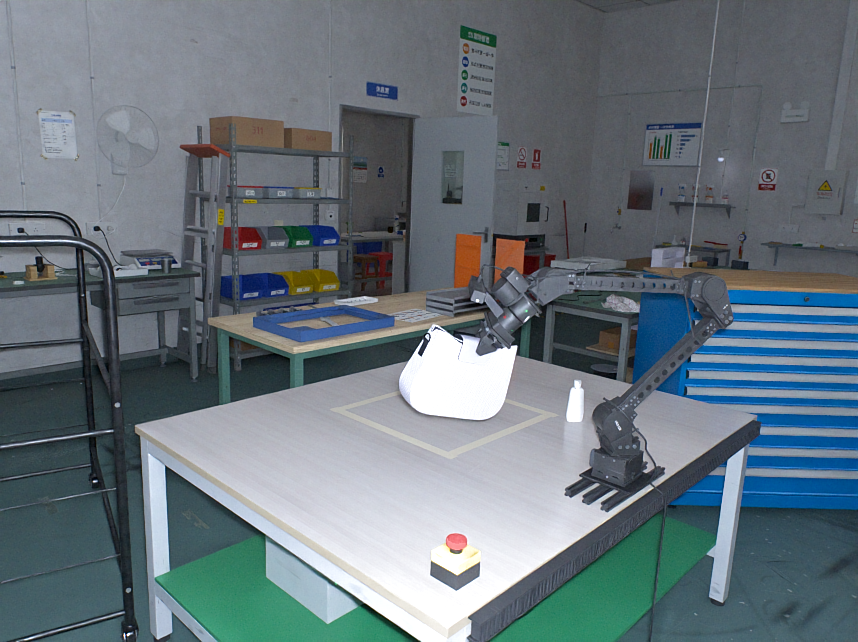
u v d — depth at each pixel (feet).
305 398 7.325
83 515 9.190
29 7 13.353
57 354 14.808
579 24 27.090
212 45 16.195
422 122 21.176
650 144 27.488
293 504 4.937
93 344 8.093
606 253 29.509
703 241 26.451
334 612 5.998
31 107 13.664
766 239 24.807
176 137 15.930
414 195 21.774
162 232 16.066
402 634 5.863
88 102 14.419
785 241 24.360
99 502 9.567
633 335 17.498
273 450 5.899
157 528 6.499
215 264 15.460
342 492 5.155
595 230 29.758
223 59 16.455
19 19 13.265
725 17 24.900
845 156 22.734
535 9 24.897
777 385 9.553
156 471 6.393
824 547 9.076
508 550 4.422
